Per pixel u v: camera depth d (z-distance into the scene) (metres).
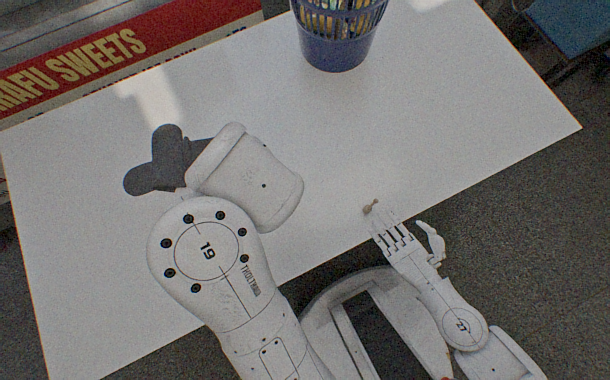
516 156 0.673
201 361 1.221
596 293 1.254
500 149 0.678
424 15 0.789
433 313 0.449
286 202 0.225
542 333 1.217
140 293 0.611
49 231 0.652
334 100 0.725
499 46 0.756
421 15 0.789
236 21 0.896
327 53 0.668
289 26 0.790
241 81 0.746
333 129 0.703
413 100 0.719
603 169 1.403
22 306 1.299
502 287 1.270
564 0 0.903
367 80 0.738
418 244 0.523
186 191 0.670
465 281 1.281
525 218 1.349
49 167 0.695
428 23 0.781
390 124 0.703
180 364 1.220
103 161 0.695
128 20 0.740
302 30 0.646
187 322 0.593
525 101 0.711
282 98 0.730
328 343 0.886
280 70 0.752
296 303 1.179
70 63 0.768
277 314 0.238
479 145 0.682
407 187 0.659
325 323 0.906
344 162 0.679
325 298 0.974
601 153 1.426
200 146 0.697
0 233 1.385
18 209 0.668
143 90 0.746
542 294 1.258
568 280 1.271
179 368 1.216
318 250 0.626
